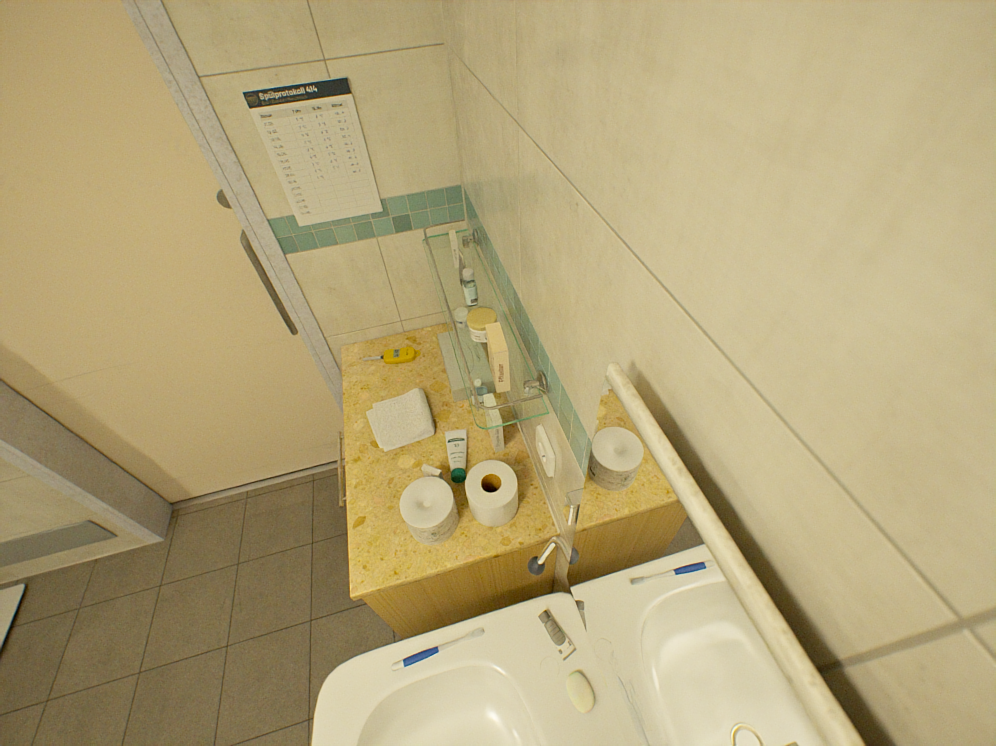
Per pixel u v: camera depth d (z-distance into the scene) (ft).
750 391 0.855
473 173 3.112
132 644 5.304
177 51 2.635
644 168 1.030
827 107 0.583
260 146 3.116
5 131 3.111
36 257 3.730
